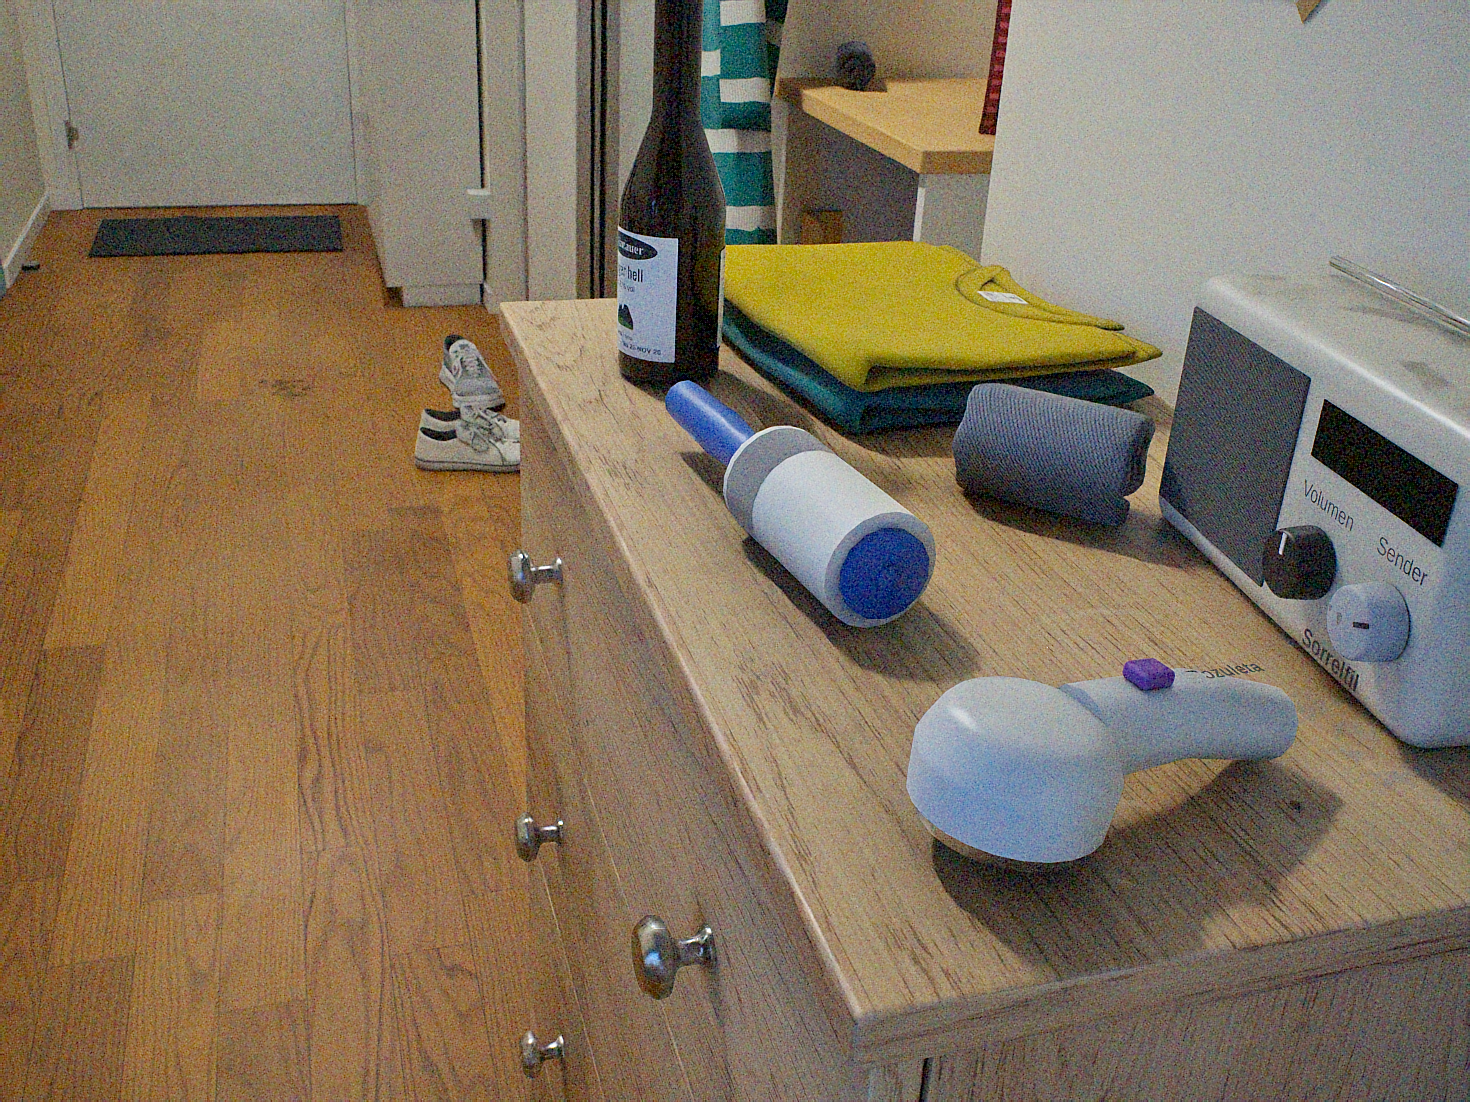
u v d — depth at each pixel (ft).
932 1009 1.334
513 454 9.935
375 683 7.432
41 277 13.573
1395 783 1.694
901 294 3.050
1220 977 1.432
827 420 2.681
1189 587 2.130
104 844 6.169
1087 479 2.238
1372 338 1.898
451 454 9.889
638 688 2.302
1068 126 3.244
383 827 6.366
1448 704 1.706
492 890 6.023
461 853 6.231
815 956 1.412
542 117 10.317
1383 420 1.748
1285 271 2.573
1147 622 2.025
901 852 1.532
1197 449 2.185
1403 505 1.713
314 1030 5.277
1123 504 2.274
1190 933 1.438
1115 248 3.100
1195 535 2.211
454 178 12.908
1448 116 2.183
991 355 2.645
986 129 5.537
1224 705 1.592
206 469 9.765
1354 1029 1.579
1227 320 2.094
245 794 6.533
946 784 1.448
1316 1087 1.607
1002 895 1.476
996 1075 1.440
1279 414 1.963
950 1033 1.354
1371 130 2.340
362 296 13.523
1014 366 2.648
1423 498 1.677
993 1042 1.378
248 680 7.399
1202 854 1.554
